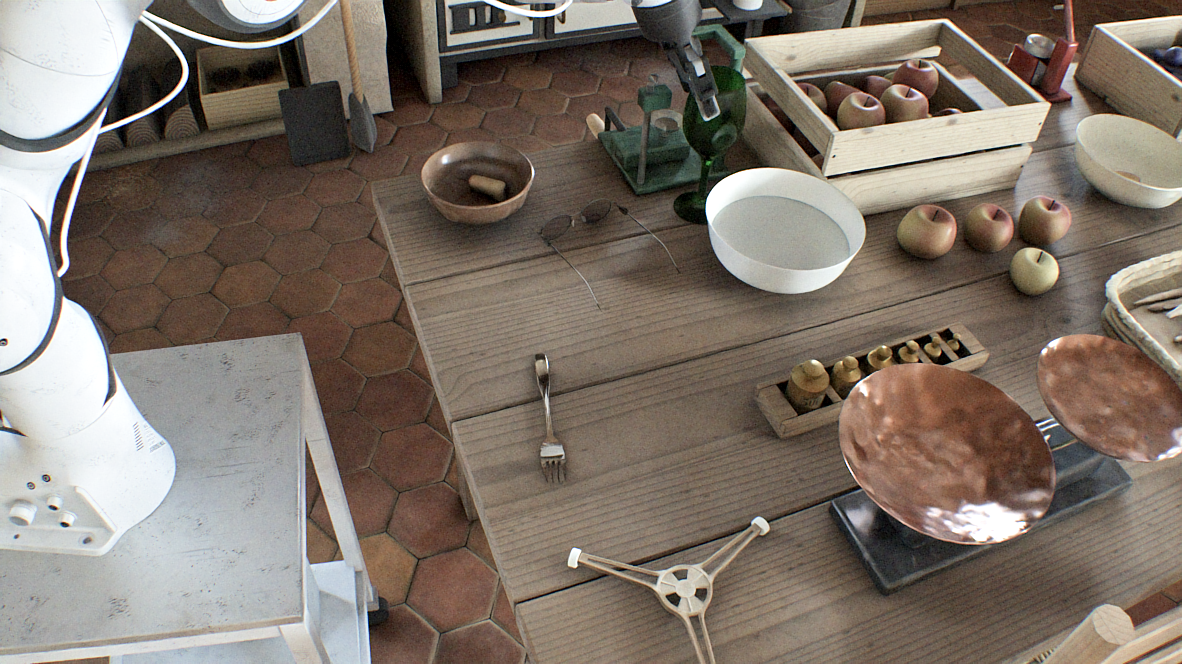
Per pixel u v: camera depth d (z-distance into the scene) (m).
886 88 1.365
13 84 0.558
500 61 2.989
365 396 1.950
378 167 2.541
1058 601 0.834
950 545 0.853
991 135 1.221
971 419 0.826
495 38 2.732
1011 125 1.221
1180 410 0.854
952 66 3.152
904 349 1.019
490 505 0.892
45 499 0.815
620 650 0.790
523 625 0.805
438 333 1.056
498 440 0.950
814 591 0.839
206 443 0.948
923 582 0.848
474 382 1.006
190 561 0.846
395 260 1.147
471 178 1.219
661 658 0.786
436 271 1.131
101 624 0.791
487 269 1.138
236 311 2.114
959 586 0.846
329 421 1.898
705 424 0.977
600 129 1.406
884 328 1.095
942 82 1.414
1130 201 1.255
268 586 0.834
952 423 0.830
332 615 1.357
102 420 0.797
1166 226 1.281
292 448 0.950
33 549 0.837
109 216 2.343
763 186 1.187
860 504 0.884
